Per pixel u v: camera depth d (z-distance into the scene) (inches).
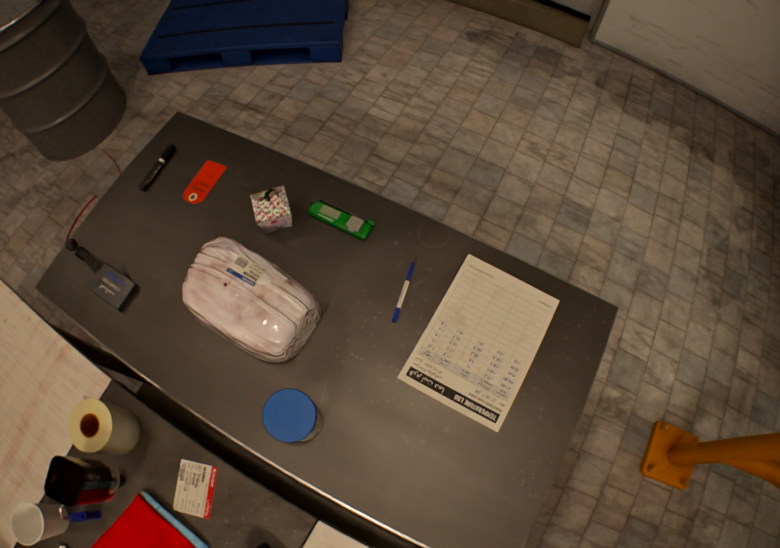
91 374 32.22
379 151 82.38
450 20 99.63
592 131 85.27
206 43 88.64
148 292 35.19
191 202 38.71
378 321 34.26
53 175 81.89
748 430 60.37
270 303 29.51
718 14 73.27
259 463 52.42
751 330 67.60
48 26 60.09
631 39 90.83
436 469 29.81
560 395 31.82
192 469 29.54
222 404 31.58
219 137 41.83
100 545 26.28
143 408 31.27
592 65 94.11
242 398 31.80
